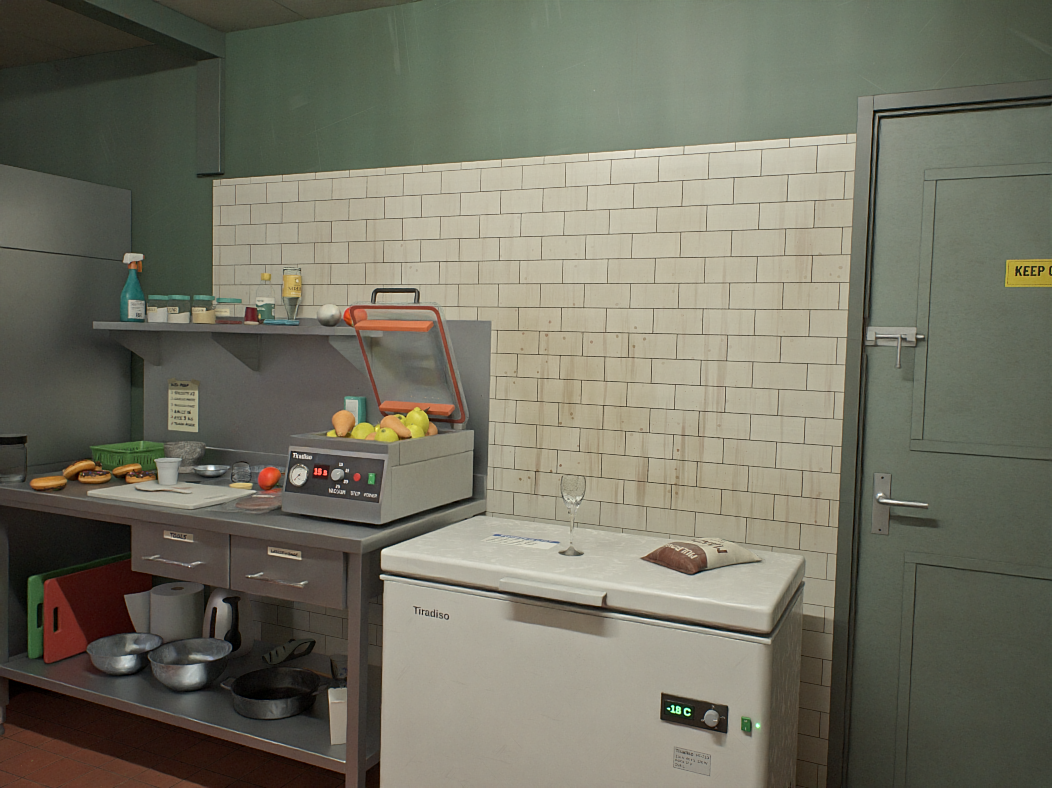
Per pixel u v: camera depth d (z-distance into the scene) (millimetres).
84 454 3410
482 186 2870
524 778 2107
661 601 1939
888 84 2339
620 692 1993
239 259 3324
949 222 2323
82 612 3103
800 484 2474
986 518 2312
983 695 2331
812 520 2464
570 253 2746
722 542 2231
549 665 2067
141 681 2882
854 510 2433
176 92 3428
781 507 2499
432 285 2966
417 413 2662
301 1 2979
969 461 2324
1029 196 2243
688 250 2586
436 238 2952
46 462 3266
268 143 3243
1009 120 2255
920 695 2397
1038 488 2259
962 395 2325
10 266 3105
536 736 2088
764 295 2497
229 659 3096
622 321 2681
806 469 2466
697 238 2573
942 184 2326
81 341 3374
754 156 2494
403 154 2995
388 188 3026
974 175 2290
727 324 2545
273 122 3230
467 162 2890
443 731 2200
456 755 2186
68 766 2812
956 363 2328
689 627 1918
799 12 2428
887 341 2395
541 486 2820
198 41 3191
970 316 2310
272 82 3224
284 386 3253
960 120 2303
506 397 2861
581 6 2700
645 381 2657
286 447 3259
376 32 3023
